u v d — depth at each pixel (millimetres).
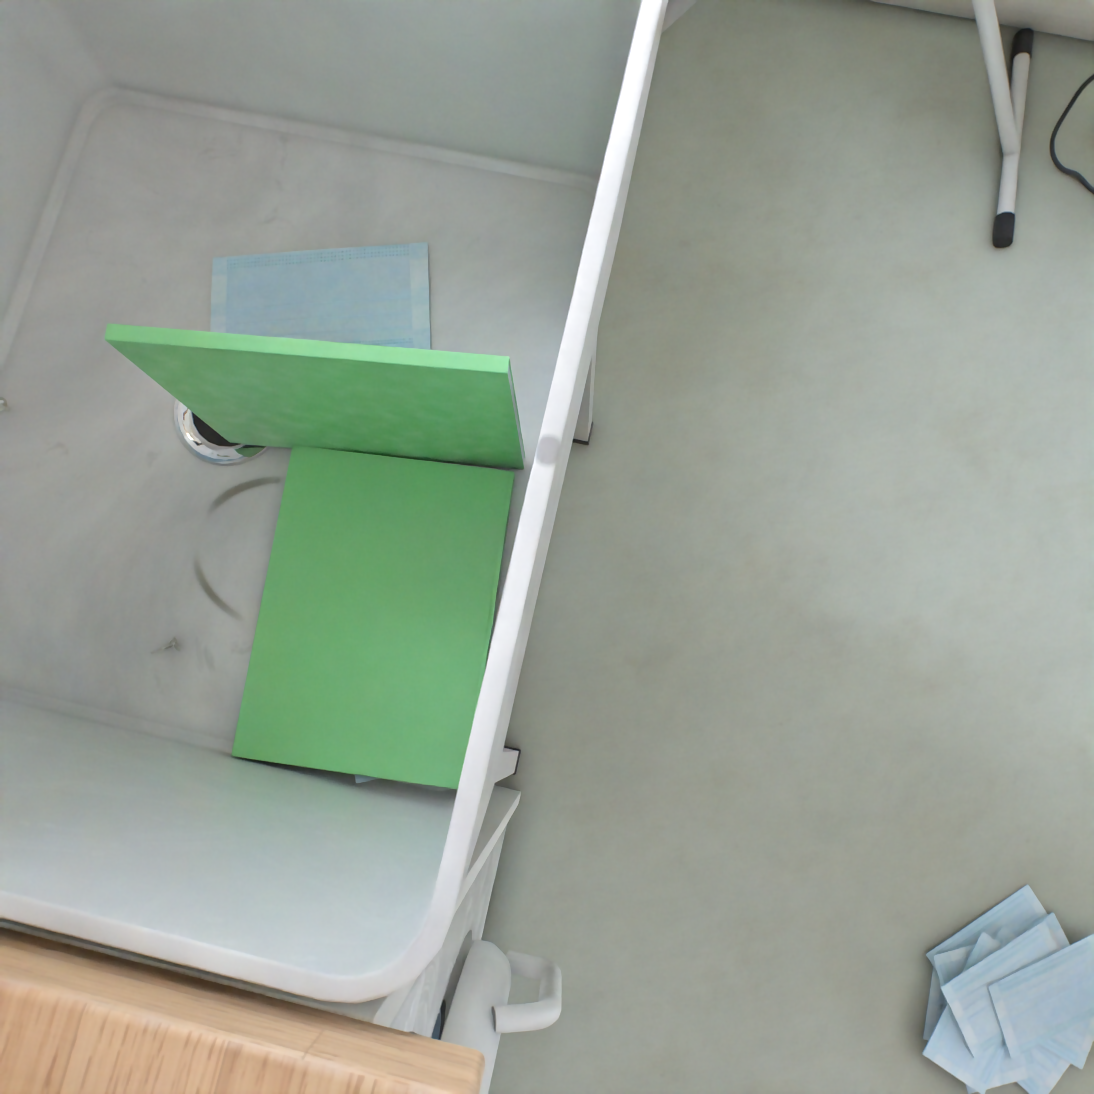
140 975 257
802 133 1285
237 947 257
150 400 615
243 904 294
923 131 1283
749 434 1199
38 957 252
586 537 1175
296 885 327
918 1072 1046
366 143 649
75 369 620
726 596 1158
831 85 1300
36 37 597
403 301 622
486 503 584
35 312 629
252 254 631
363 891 339
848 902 1084
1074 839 1094
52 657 582
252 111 650
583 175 637
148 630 584
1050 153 1249
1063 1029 1030
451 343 619
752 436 1199
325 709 558
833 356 1219
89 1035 230
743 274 1244
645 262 1249
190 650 581
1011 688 1130
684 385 1214
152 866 311
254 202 643
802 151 1280
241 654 580
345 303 621
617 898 1089
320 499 586
